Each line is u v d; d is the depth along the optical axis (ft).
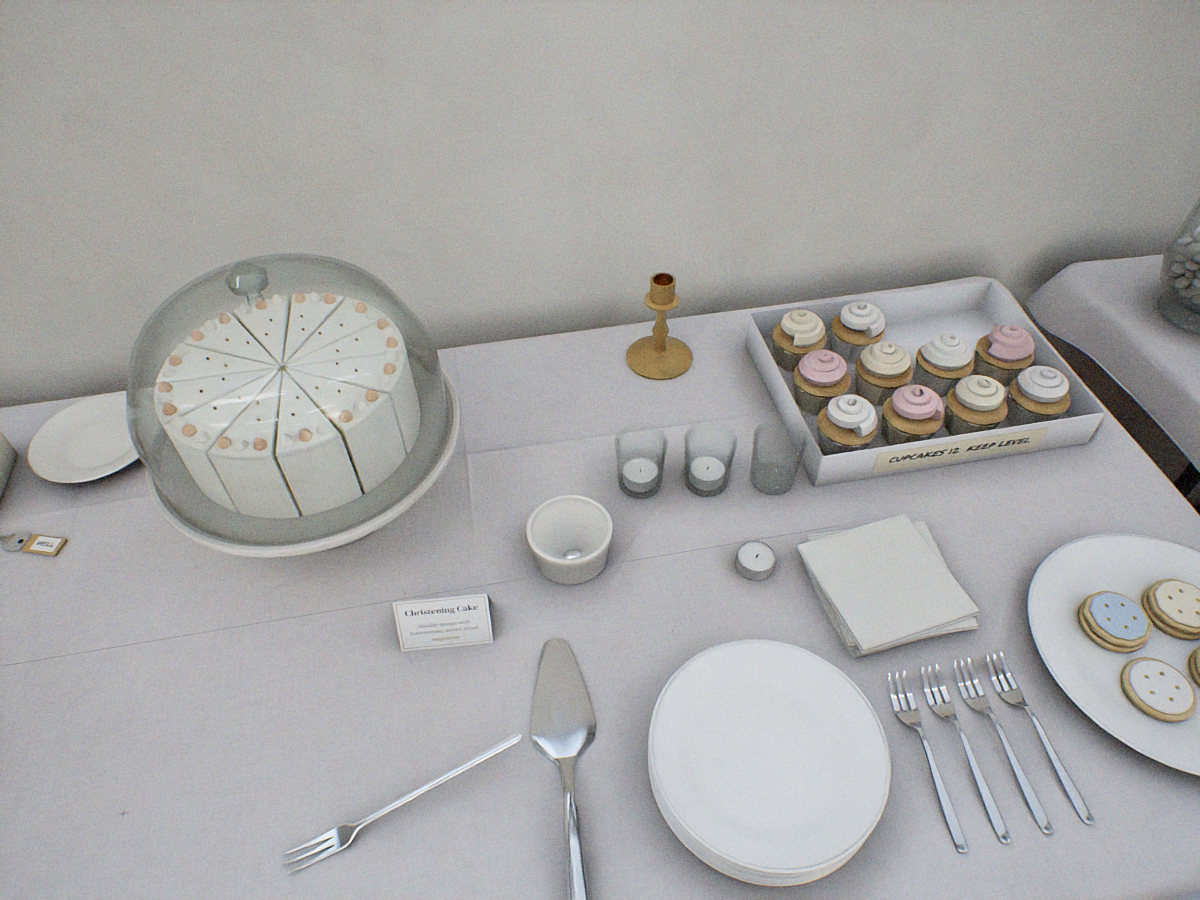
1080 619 2.542
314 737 2.351
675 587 2.678
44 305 3.167
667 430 3.159
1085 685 2.385
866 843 2.140
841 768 2.145
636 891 2.070
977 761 2.282
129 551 2.802
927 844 2.137
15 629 2.601
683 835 2.063
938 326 3.542
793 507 2.897
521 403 3.269
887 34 3.026
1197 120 3.570
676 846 2.141
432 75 2.824
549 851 2.136
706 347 3.487
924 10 2.988
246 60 2.679
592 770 2.277
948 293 3.511
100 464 3.051
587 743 2.323
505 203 3.227
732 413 3.217
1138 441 5.307
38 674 2.495
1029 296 4.157
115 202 2.932
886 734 2.337
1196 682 2.406
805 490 2.948
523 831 2.171
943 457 2.972
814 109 3.188
